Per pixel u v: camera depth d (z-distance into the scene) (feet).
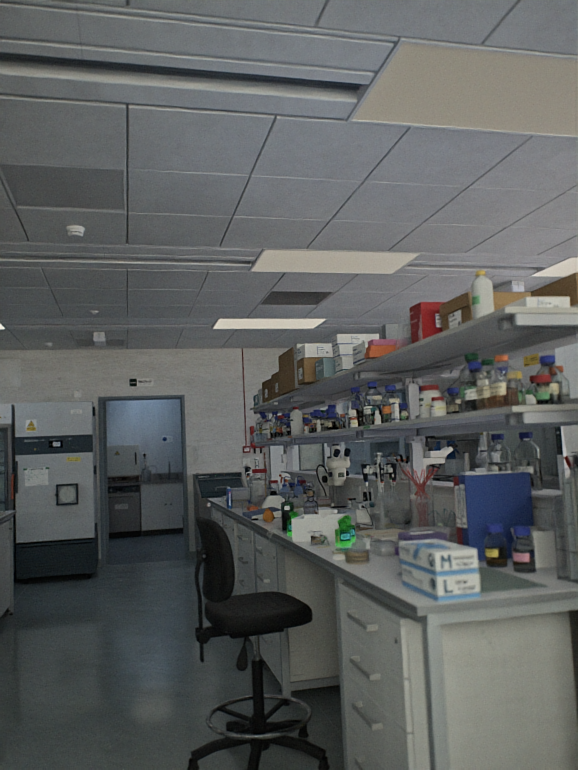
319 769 9.220
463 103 9.097
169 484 37.644
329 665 11.972
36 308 20.116
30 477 24.301
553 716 6.761
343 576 8.175
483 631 6.676
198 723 11.000
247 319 23.257
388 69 8.193
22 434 24.380
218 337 26.589
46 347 26.114
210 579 9.448
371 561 8.247
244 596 10.346
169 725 10.972
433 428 11.353
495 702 6.633
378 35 7.507
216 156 10.370
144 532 37.291
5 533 18.925
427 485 11.097
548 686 6.780
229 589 9.092
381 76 8.312
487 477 8.070
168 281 17.683
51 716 11.586
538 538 7.388
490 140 10.239
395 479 12.053
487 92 8.838
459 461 29.976
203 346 28.637
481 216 13.681
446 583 6.015
